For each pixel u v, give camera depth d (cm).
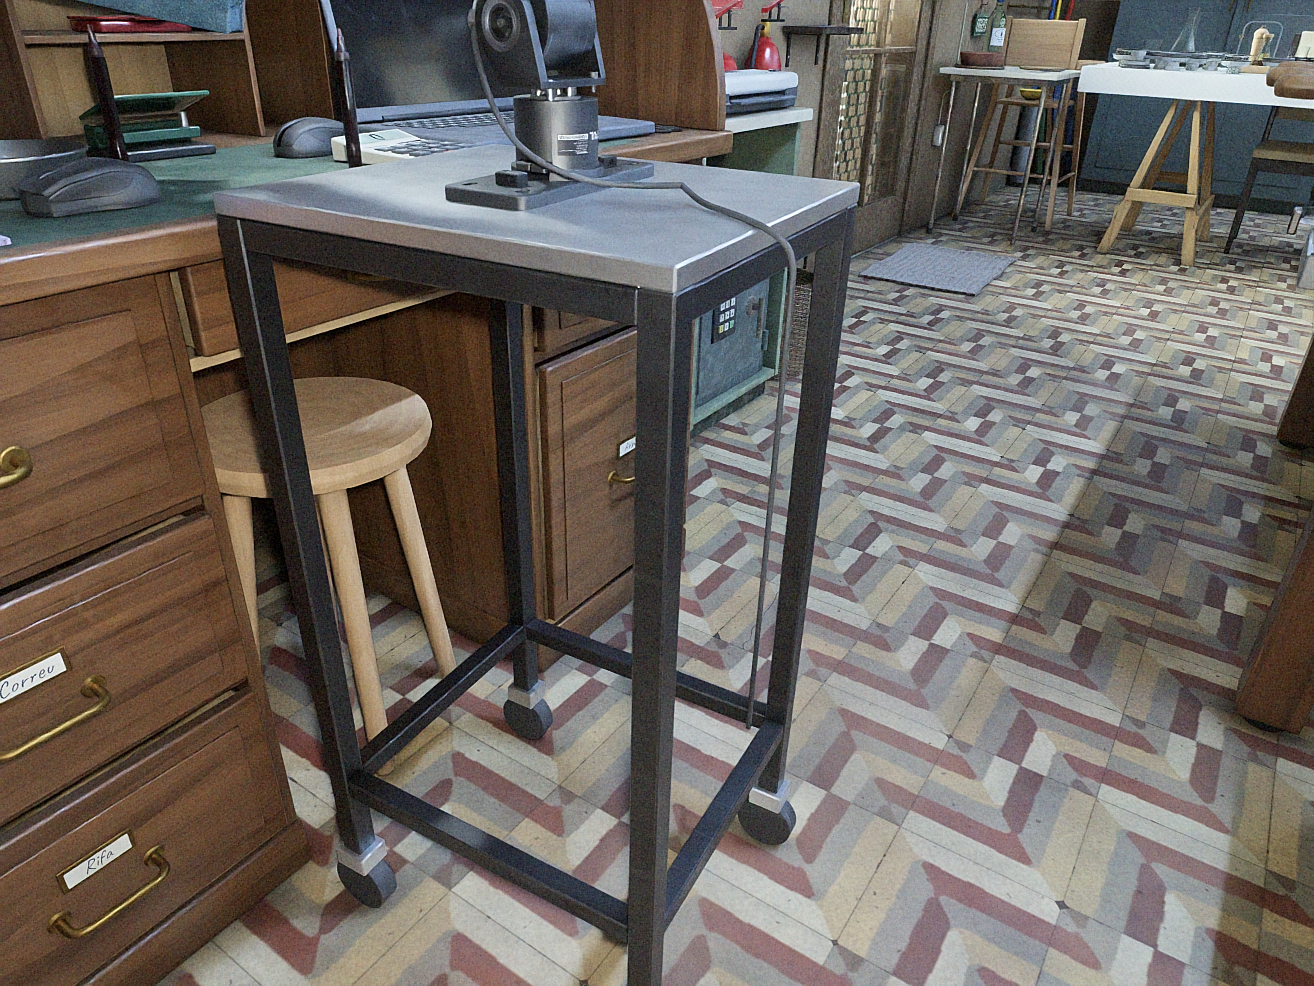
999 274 359.2
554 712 132.2
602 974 96.4
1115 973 97.7
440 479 135.1
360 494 149.1
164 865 85.6
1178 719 133.8
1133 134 519.6
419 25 118.5
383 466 103.1
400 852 109.7
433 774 121.0
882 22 344.6
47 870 78.1
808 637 149.5
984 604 159.0
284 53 122.6
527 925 101.4
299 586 81.9
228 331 78.2
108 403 71.1
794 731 129.9
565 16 64.0
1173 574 169.0
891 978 96.7
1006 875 108.8
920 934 101.5
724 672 141.1
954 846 112.4
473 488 131.5
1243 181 498.5
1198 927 102.9
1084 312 319.5
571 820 114.7
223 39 106.8
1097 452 216.0
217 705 90.1
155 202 75.9
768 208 65.1
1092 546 177.3
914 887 107.0
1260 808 118.9
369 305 90.0
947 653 146.6
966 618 155.2
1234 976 97.6
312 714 130.6
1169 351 283.9
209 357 79.5
